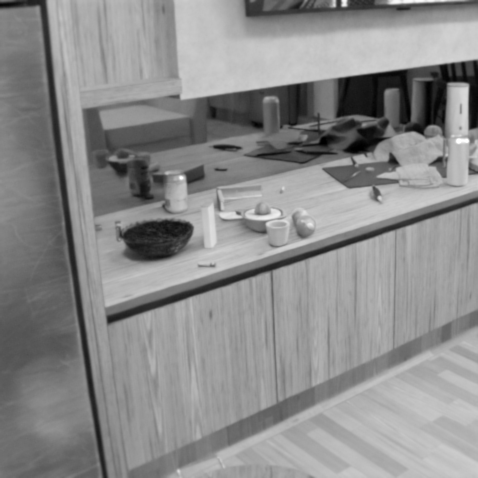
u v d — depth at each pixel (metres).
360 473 1.864
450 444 1.974
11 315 1.326
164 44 2.133
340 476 1.854
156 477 1.815
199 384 1.781
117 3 2.007
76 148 1.434
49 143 1.305
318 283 1.970
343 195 2.292
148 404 1.694
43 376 1.397
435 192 2.315
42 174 1.309
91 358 1.564
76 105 1.413
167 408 1.733
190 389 1.766
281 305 1.900
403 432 2.030
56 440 1.446
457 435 2.012
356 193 2.311
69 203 1.452
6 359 1.337
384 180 2.429
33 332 1.363
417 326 2.301
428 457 1.923
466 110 2.911
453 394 2.209
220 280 1.796
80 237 1.484
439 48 2.845
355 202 2.225
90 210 1.484
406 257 2.187
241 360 1.853
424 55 2.798
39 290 1.354
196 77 2.171
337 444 1.981
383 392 2.225
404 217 2.132
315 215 2.114
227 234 1.972
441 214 2.308
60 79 1.381
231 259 1.805
